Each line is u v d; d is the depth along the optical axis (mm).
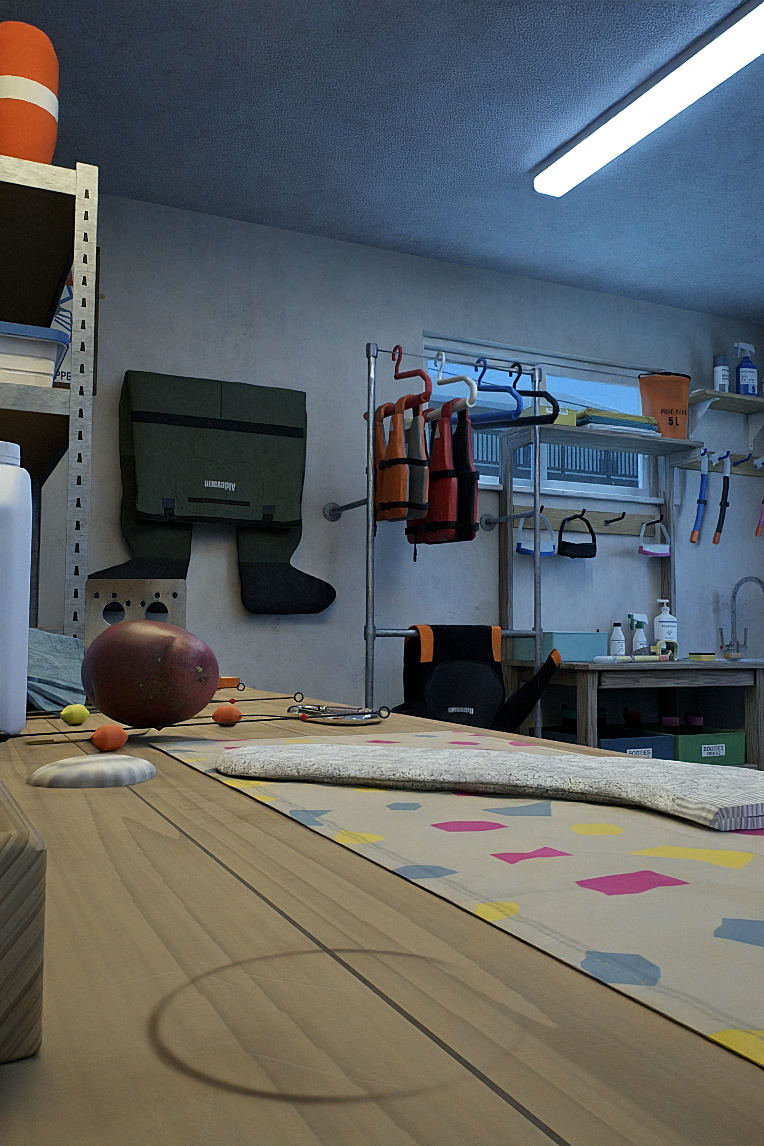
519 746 575
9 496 612
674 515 4020
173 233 3232
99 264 3101
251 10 2216
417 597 3553
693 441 3857
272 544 3246
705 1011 168
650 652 3550
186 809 364
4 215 1754
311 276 3442
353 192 3121
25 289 2130
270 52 2375
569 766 419
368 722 709
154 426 3044
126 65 2433
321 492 3411
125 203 3168
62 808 364
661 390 3916
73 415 1577
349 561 3443
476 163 2925
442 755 450
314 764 421
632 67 2428
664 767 422
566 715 3528
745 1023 163
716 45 2261
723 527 4229
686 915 226
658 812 357
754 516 4313
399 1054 152
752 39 2201
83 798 387
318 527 3399
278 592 3247
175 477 3075
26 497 634
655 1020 166
